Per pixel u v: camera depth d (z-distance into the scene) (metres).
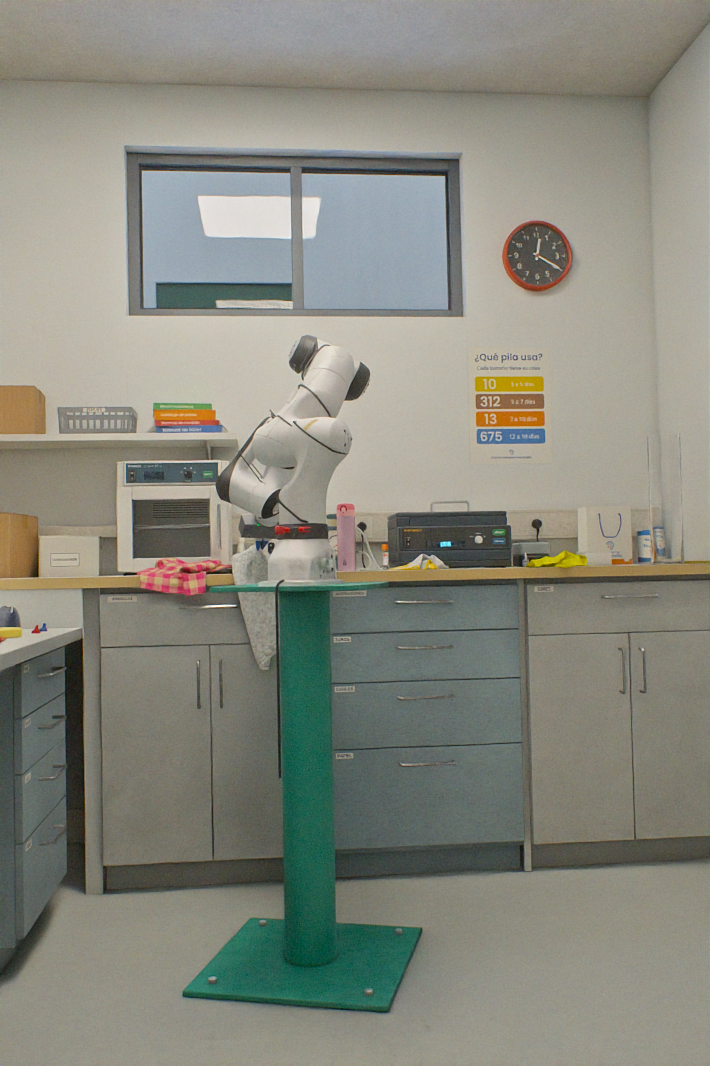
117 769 2.802
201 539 3.306
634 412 3.602
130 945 2.419
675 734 2.966
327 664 2.287
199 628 2.838
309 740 2.250
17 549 3.058
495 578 2.898
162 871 2.866
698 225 3.250
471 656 2.914
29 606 2.769
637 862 2.996
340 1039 1.917
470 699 2.909
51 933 2.510
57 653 2.626
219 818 2.825
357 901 2.701
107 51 3.247
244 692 2.845
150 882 2.862
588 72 3.454
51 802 2.521
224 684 2.840
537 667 2.932
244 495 2.617
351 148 3.533
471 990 2.124
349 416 3.498
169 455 3.431
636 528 3.533
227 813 2.828
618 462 3.589
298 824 2.246
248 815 2.833
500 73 3.448
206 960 2.317
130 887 2.856
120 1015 2.040
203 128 3.484
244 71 3.396
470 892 2.756
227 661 2.843
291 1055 1.858
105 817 2.794
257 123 3.503
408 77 3.462
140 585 2.797
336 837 2.856
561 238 3.583
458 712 2.904
